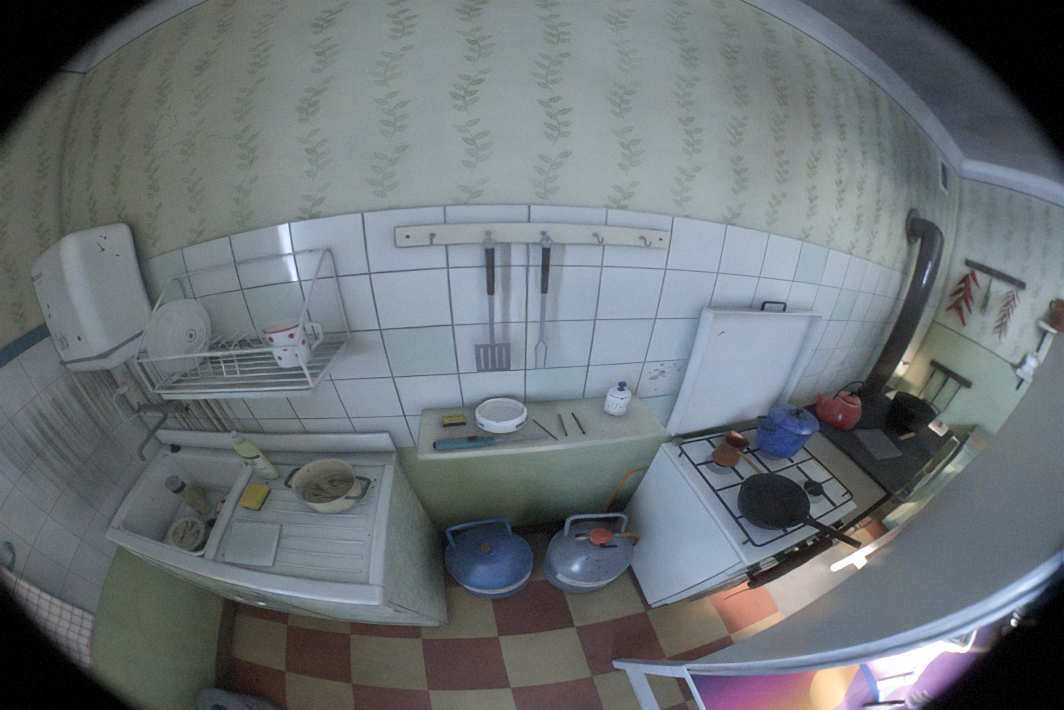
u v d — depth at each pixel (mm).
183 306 437
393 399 779
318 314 616
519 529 1343
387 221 532
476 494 1107
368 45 281
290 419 768
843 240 692
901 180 541
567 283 668
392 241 558
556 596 1027
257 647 506
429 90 386
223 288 528
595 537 855
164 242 425
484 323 702
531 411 810
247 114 316
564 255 630
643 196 580
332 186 474
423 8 229
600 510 1355
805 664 111
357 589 446
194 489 729
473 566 831
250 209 455
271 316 594
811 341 838
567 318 719
